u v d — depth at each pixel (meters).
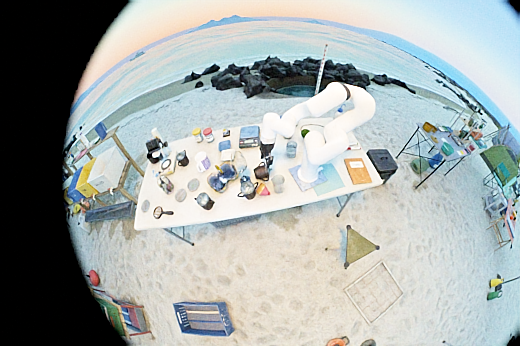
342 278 1.260
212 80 3.028
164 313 0.553
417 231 1.672
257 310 0.944
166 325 0.470
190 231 1.190
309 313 1.015
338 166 1.058
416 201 1.949
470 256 1.500
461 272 1.340
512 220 1.491
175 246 1.042
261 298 1.023
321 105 0.584
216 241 1.222
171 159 0.786
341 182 0.985
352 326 0.966
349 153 1.152
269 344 0.751
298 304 1.054
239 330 0.772
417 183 2.159
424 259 1.452
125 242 0.739
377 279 1.283
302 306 1.048
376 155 1.777
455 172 2.634
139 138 1.623
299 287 1.153
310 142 0.693
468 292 1.126
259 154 0.997
